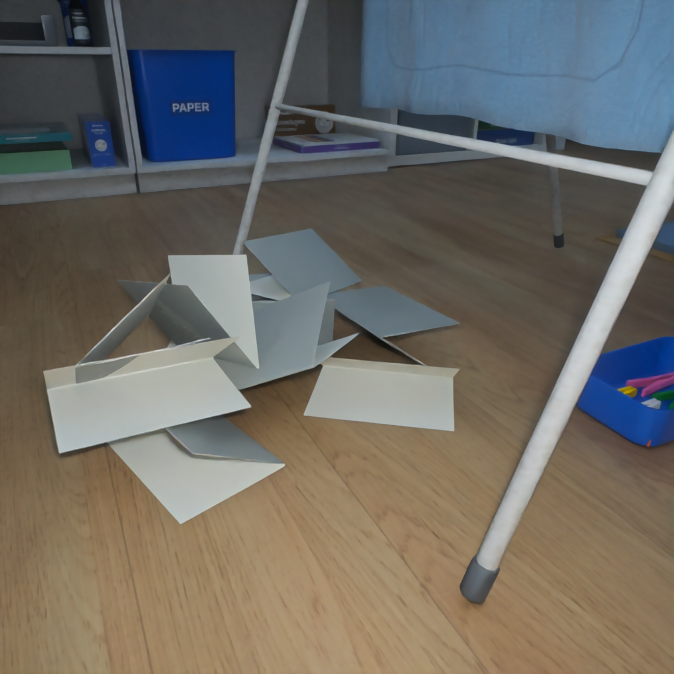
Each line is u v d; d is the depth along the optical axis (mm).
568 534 458
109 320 828
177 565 429
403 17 673
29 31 1600
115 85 1476
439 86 638
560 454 551
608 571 425
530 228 1289
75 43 1429
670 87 412
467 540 452
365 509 483
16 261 1065
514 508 366
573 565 430
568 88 495
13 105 1755
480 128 2185
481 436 577
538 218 1370
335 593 407
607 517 475
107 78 1597
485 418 606
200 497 494
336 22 2023
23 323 817
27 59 1725
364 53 755
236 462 537
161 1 1819
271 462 517
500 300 903
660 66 416
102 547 444
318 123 2072
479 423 597
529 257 1100
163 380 553
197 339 592
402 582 415
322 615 391
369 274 1009
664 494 501
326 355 542
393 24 699
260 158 807
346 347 753
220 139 1670
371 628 382
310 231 824
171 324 607
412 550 443
